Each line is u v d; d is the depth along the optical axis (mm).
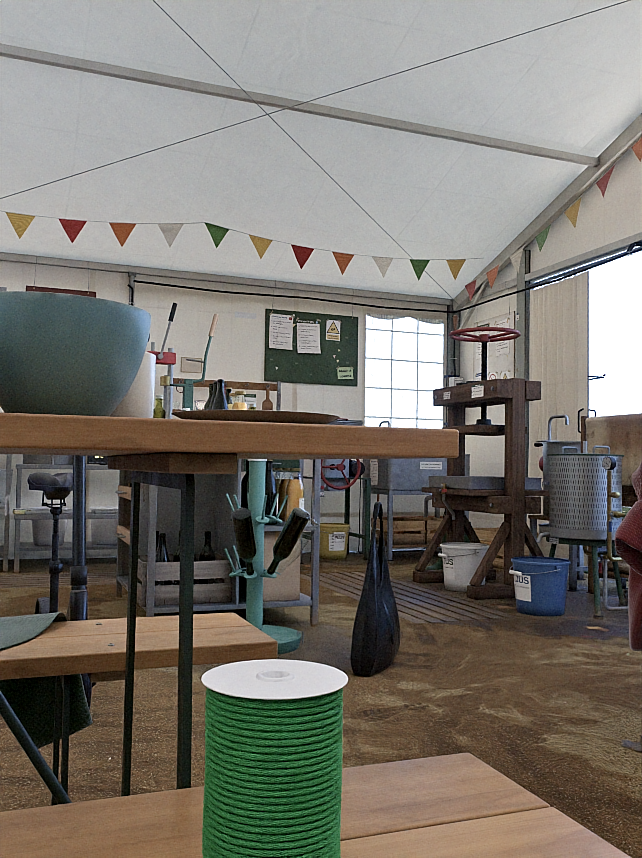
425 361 7301
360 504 7013
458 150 5385
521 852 546
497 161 5536
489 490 4639
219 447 666
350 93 4799
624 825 1650
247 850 444
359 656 2794
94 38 4237
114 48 4315
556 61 4693
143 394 944
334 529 6334
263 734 445
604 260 5569
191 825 579
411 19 4295
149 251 6154
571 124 5252
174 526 3841
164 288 6458
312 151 5235
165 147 5058
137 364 823
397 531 6638
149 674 2774
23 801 1719
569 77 4831
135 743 2087
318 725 454
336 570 5658
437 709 2425
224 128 4773
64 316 743
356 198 5759
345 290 6973
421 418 7268
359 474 6289
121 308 776
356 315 7068
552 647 3303
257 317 6739
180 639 729
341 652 3152
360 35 4360
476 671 2890
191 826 578
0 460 5968
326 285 6930
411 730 2226
